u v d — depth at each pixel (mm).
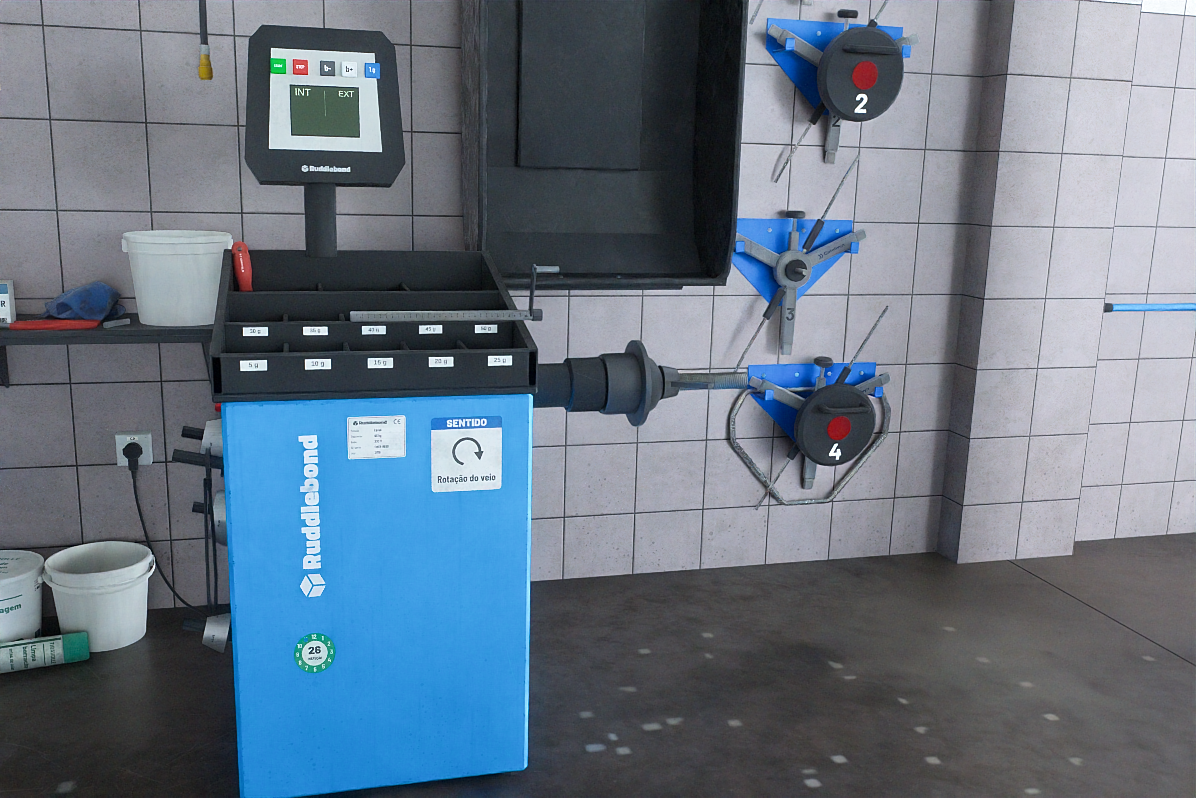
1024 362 3150
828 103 2768
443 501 1888
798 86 2902
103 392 2616
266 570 1833
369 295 2049
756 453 3107
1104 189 3096
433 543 1899
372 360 1791
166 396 2656
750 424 3082
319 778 1937
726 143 2521
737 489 3115
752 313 3011
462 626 1946
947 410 3242
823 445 2962
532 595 2911
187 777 2015
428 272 2267
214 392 1738
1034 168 3023
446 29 2643
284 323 1880
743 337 3020
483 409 1871
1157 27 3151
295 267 2196
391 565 1888
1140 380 3401
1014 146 2993
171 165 2548
